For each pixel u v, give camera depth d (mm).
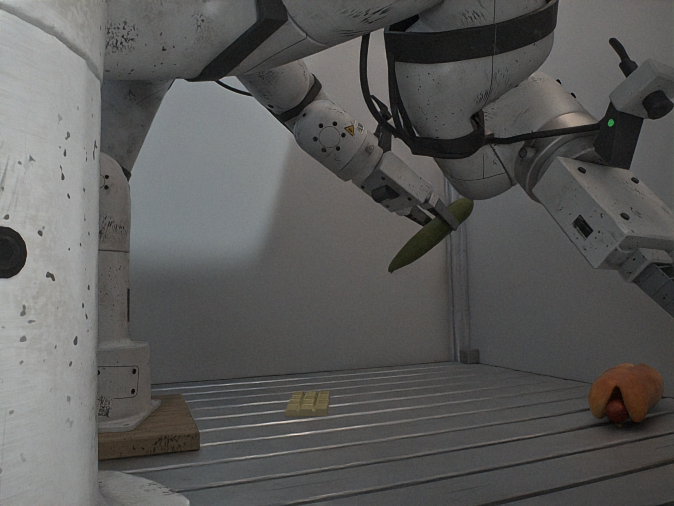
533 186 413
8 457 79
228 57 285
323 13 262
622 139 364
